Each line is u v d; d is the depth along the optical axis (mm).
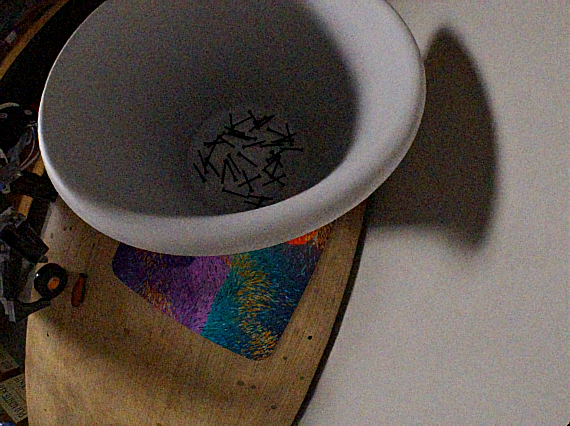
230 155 376
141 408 222
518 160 103
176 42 232
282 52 279
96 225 76
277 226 79
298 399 254
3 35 575
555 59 65
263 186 360
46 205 1168
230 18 236
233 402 248
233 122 398
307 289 321
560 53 60
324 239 344
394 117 102
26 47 652
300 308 311
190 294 307
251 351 281
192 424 222
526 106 97
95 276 303
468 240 137
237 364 275
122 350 263
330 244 345
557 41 60
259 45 279
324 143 293
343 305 335
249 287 316
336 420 169
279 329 295
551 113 74
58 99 106
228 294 311
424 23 297
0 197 187
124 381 239
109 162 142
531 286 66
